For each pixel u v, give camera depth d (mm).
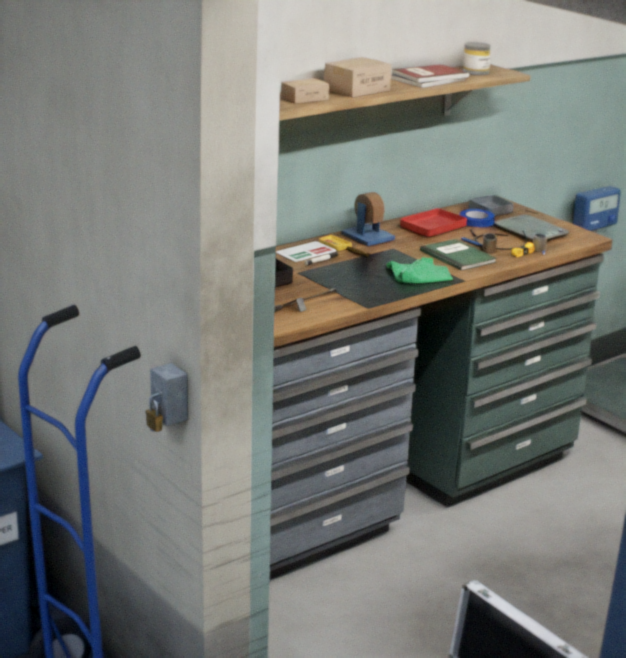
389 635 3937
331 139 4389
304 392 3896
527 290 4413
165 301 3046
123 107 3004
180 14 2731
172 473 3212
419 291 4062
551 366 4643
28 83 3372
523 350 4466
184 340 3017
